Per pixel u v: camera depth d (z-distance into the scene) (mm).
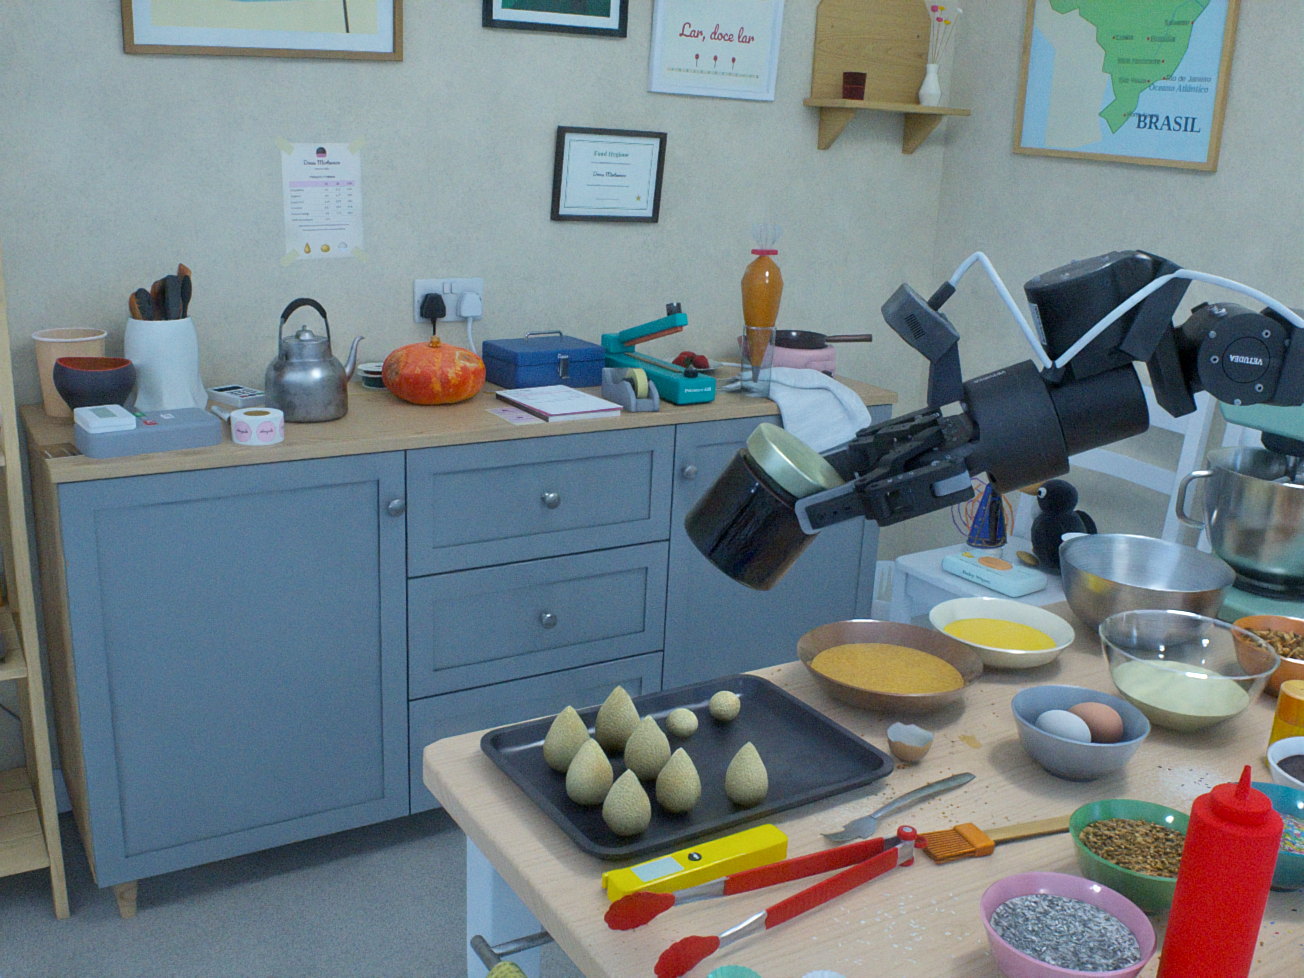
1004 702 1294
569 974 1994
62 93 2044
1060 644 1385
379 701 2153
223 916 2087
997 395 756
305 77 2243
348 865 2254
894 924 918
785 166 2842
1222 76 2388
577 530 2266
